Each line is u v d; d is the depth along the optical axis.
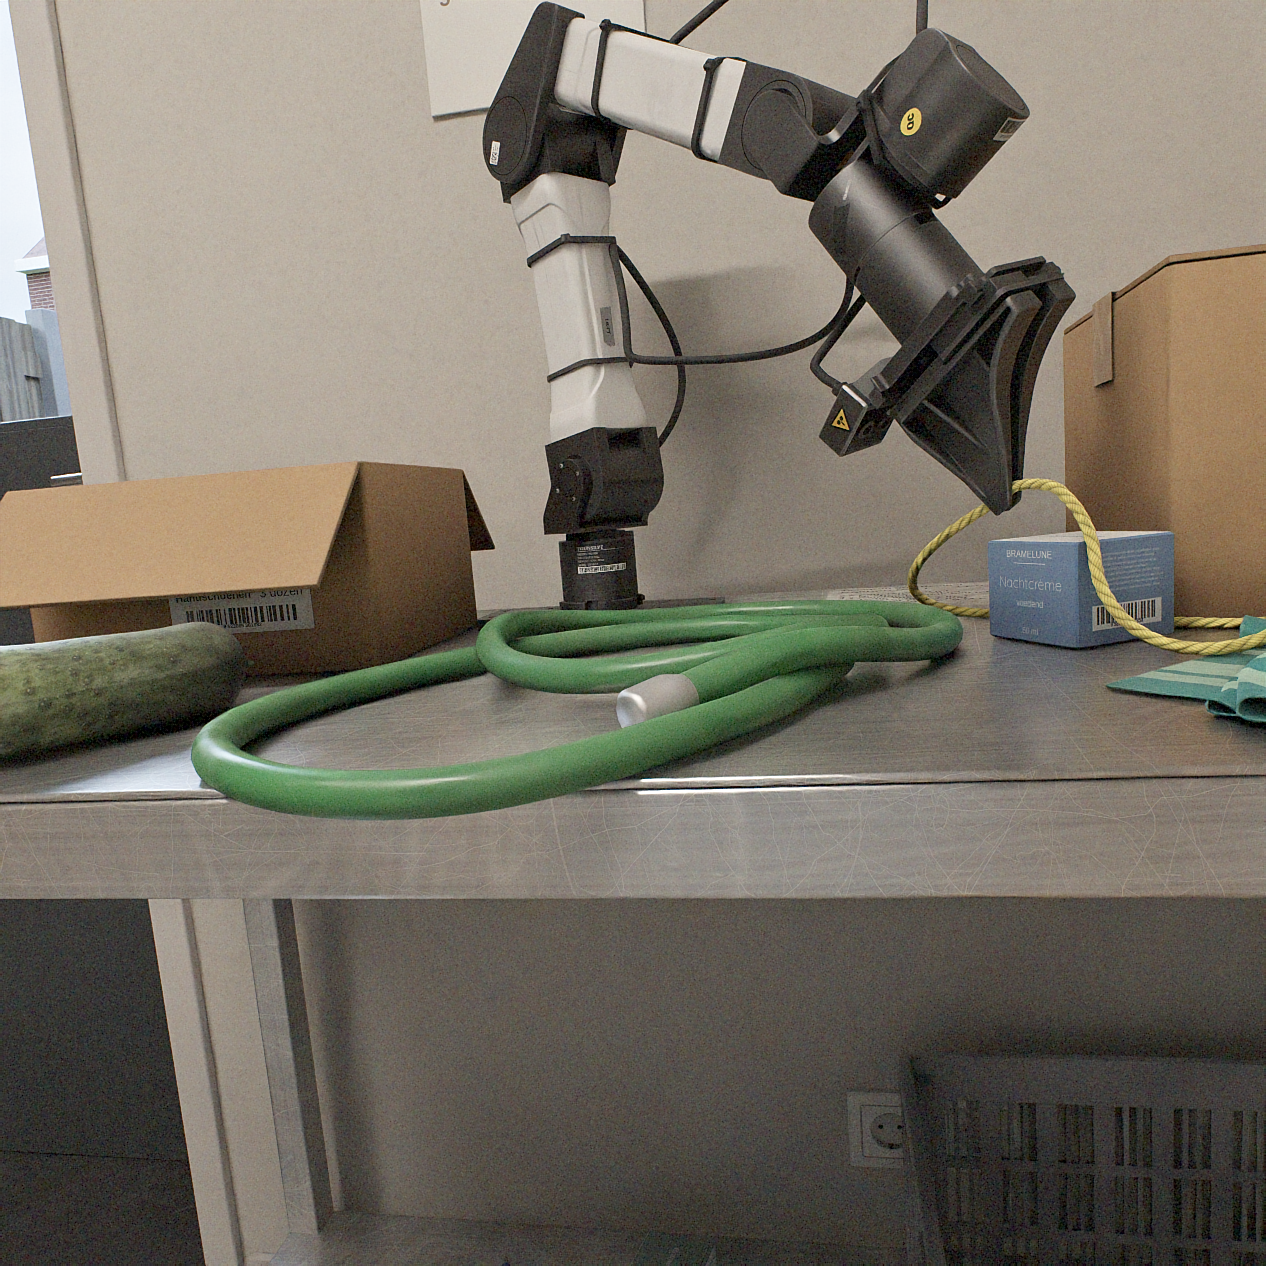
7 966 1.481
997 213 0.842
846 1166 1.004
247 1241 1.156
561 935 1.022
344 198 0.943
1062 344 0.849
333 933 1.071
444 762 0.379
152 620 0.645
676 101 0.628
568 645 0.604
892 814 0.321
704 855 0.335
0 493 1.357
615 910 1.006
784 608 0.684
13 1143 1.532
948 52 0.493
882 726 0.381
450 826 0.351
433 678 0.550
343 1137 1.109
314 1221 1.036
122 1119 1.486
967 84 0.486
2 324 3.486
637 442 0.763
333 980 1.080
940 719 0.385
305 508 0.586
